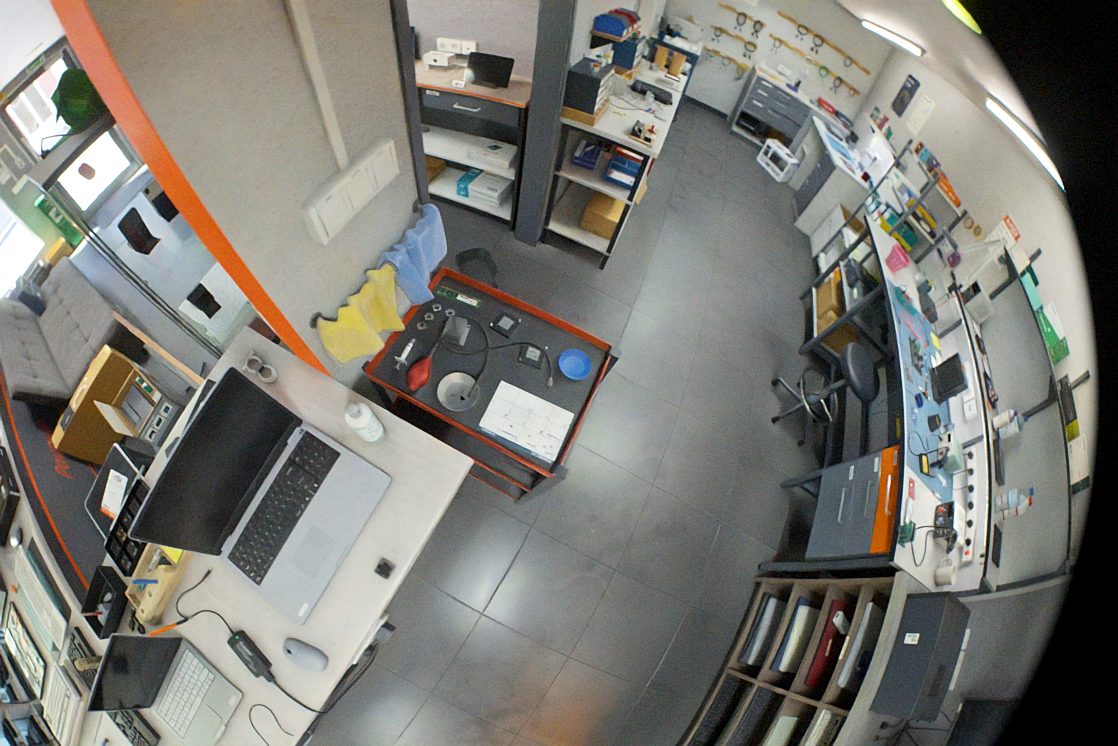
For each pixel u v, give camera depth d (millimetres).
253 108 348
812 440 1655
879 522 765
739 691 1115
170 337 2054
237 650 634
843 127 1801
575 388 975
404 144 663
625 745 1173
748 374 1825
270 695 621
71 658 569
